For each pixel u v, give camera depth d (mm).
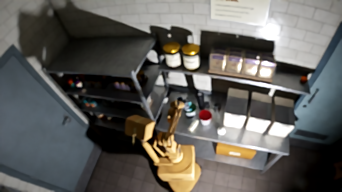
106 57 1510
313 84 1540
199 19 1331
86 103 2166
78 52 1629
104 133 2838
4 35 1061
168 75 2046
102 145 2922
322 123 1979
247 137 1838
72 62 1556
